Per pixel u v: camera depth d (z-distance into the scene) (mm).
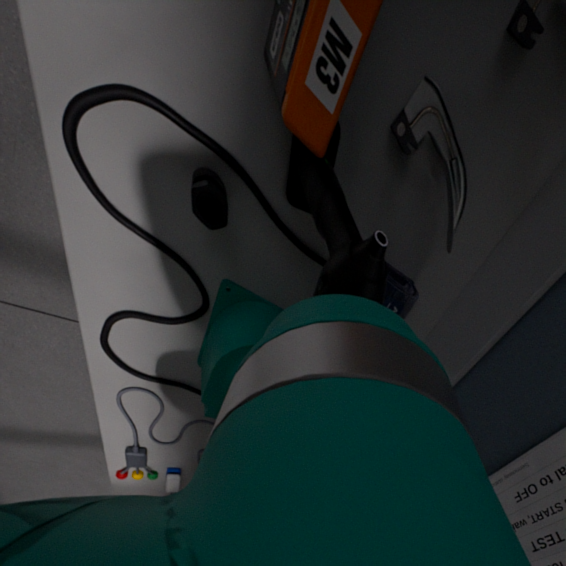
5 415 1291
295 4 152
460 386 450
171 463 551
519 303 352
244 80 213
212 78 208
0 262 881
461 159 276
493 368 405
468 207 332
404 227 329
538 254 336
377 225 319
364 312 97
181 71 202
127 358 358
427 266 377
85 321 311
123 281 291
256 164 251
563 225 315
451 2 212
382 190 294
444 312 449
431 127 259
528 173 322
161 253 282
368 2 132
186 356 379
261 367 58
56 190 229
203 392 344
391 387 50
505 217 355
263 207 272
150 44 190
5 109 672
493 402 403
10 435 1382
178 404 440
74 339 1120
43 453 1530
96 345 334
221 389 345
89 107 199
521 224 354
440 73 239
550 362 345
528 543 349
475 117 269
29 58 181
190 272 296
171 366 385
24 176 761
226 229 282
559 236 318
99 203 238
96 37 182
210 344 342
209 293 325
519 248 355
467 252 378
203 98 214
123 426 443
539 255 335
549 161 318
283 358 56
